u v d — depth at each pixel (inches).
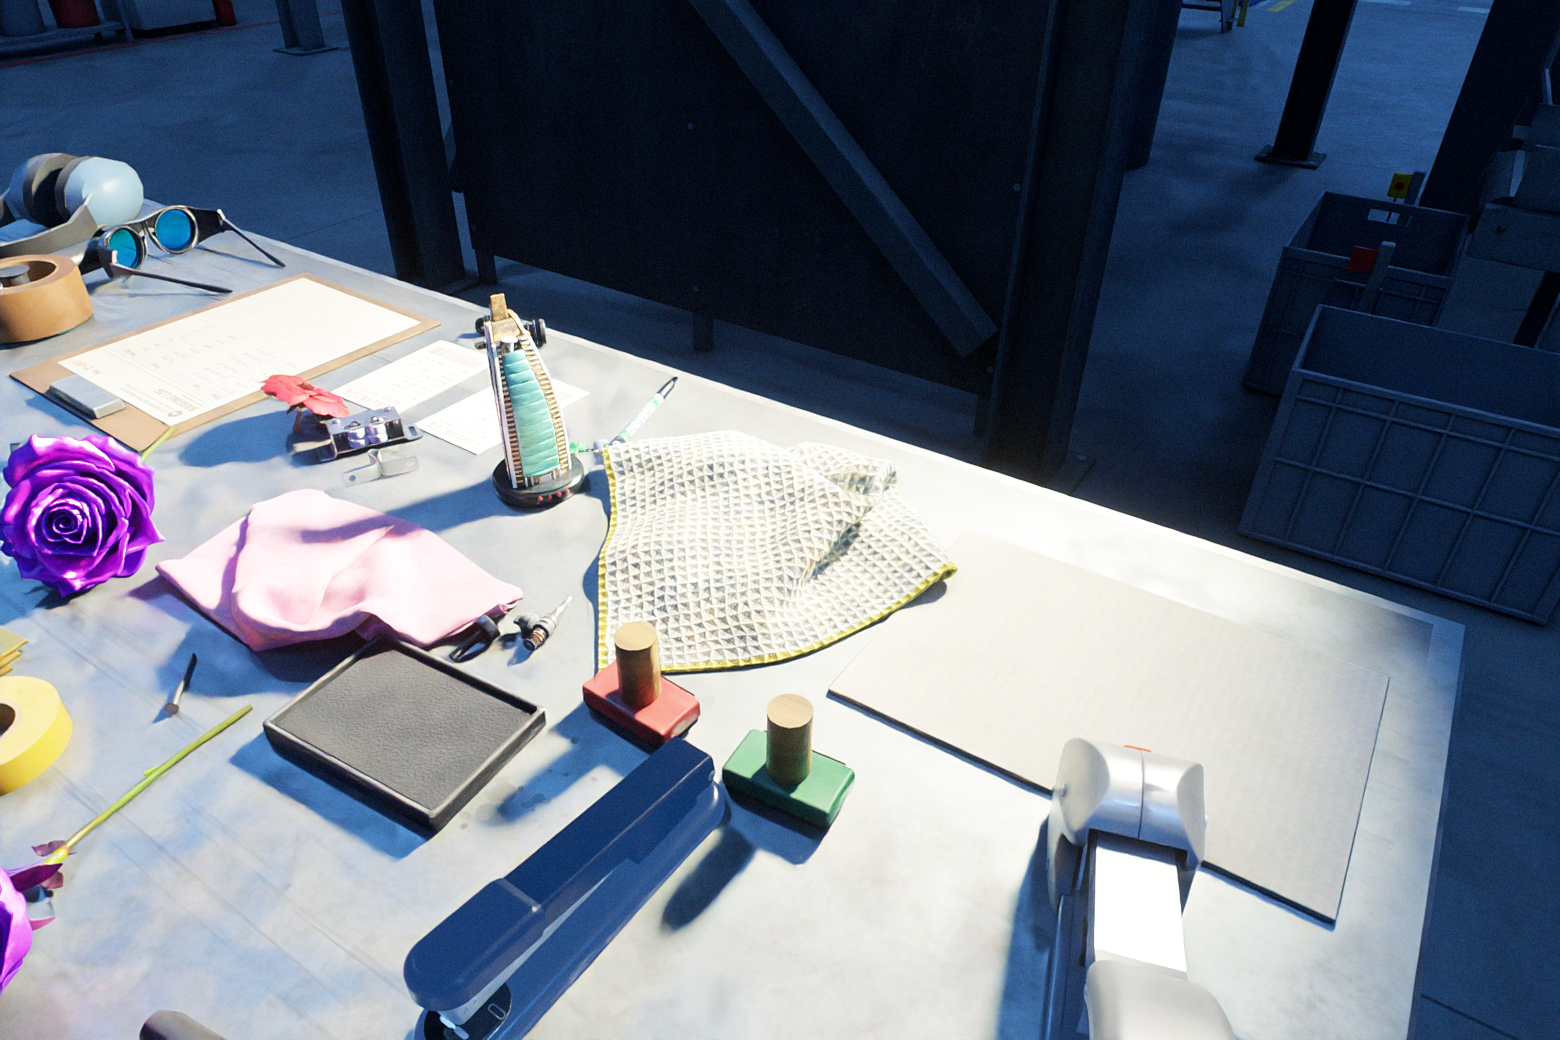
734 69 99.17
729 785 21.08
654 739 21.87
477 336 39.52
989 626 25.52
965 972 18.04
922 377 104.19
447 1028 16.57
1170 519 92.27
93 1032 16.92
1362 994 17.75
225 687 23.64
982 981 17.90
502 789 21.27
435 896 19.17
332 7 325.02
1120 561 28.08
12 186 47.08
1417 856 20.15
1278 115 220.11
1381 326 89.57
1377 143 202.15
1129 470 99.11
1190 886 18.14
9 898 16.72
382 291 43.10
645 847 19.12
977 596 26.50
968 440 103.47
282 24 262.17
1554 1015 54.05
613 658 24.46
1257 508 87.81
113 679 23.80
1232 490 96.39
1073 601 26.37
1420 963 18.32
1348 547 85.57
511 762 21.90
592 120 112.01
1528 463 75.32
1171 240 153.37
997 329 94.34
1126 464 100.02
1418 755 22.34
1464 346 86.93
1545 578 78.57
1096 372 116.50
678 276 115.94
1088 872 19.11
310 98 222.15
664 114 106.30
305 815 20.67
